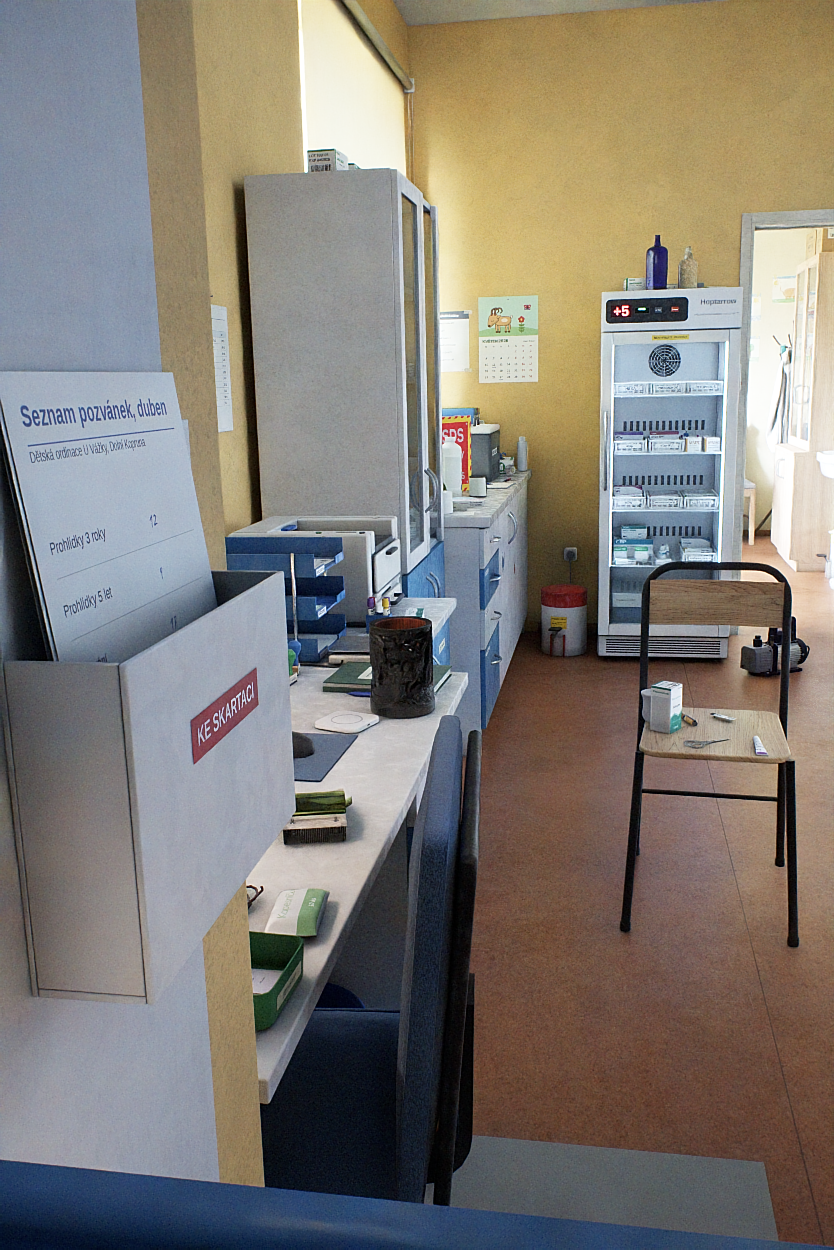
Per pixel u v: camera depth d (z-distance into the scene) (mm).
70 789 517
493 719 4417
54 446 545
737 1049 2226
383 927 1941
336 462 3074
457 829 1140
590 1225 120
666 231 5389
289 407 3062
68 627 538
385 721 1946
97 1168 621
